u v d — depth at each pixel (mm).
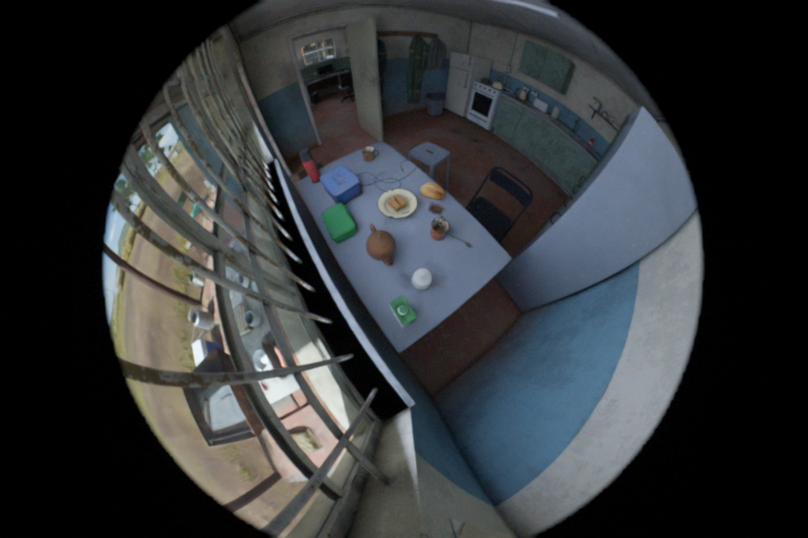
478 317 1517
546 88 1435
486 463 320
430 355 1406
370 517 67
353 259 905
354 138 2543
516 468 224
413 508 77
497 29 954
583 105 1094
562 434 222
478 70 1890
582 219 633
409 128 2647
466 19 998
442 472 203
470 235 956
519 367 784
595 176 513
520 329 1233
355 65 1487
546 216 1961
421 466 182
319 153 2419
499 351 1191
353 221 990
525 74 1513
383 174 1133
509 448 327
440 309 813
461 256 909
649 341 138
